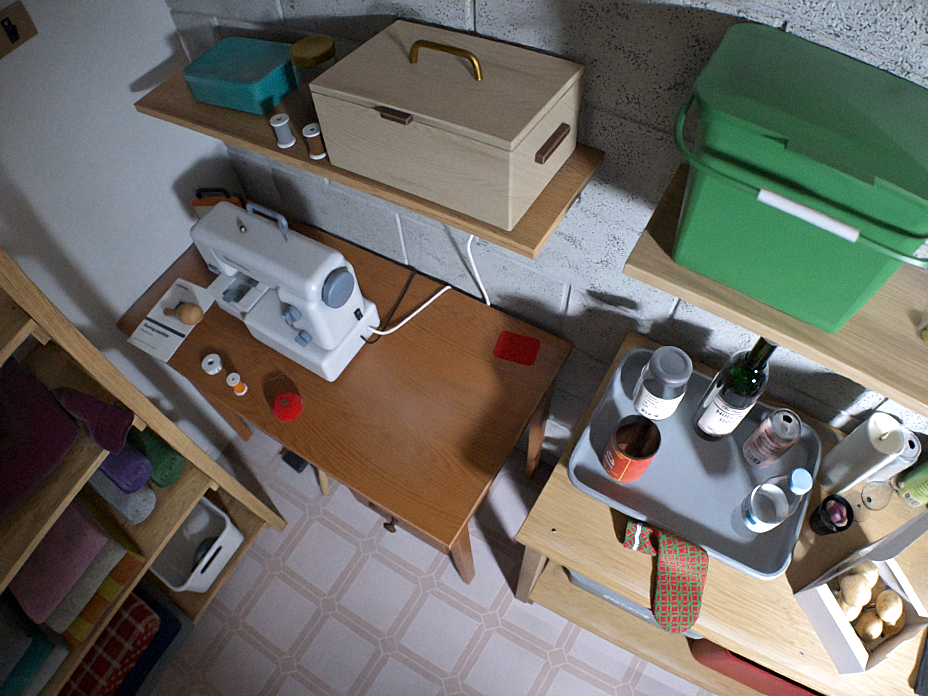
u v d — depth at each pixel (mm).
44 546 1009
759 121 427
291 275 967
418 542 1724
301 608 1616
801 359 887
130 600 1278
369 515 1772
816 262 510
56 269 1071
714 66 473
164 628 1310
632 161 783
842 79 467
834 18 482
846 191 428
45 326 748
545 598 1492
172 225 1323
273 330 1139
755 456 892
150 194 1220
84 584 1041
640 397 942
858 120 431
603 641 1545
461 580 1658
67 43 869
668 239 658
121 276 1244
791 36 515
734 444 947
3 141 847
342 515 1774
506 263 1139
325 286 966
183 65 1130
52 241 1035
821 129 422
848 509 824
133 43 993
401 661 1533
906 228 418
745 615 797
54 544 1012
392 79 671
